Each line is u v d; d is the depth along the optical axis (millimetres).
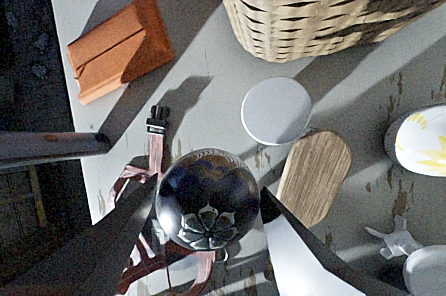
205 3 198
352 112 179
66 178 1164
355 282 58
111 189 256
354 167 186
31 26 1057
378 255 192
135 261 277
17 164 162
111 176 265
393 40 164
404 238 169
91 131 262
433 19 155
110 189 269
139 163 250
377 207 186
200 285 236
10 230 931
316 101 186
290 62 186
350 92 177
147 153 244
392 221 184
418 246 170
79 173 1131
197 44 207
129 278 258
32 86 1122
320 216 170
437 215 174
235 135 211
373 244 192
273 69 191
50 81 1082
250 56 195
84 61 228
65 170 1156
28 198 1010
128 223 61
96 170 270
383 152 178
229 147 215
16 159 158
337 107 182
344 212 194
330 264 68
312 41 139
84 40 223
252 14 109
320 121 187
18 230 962
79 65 231
